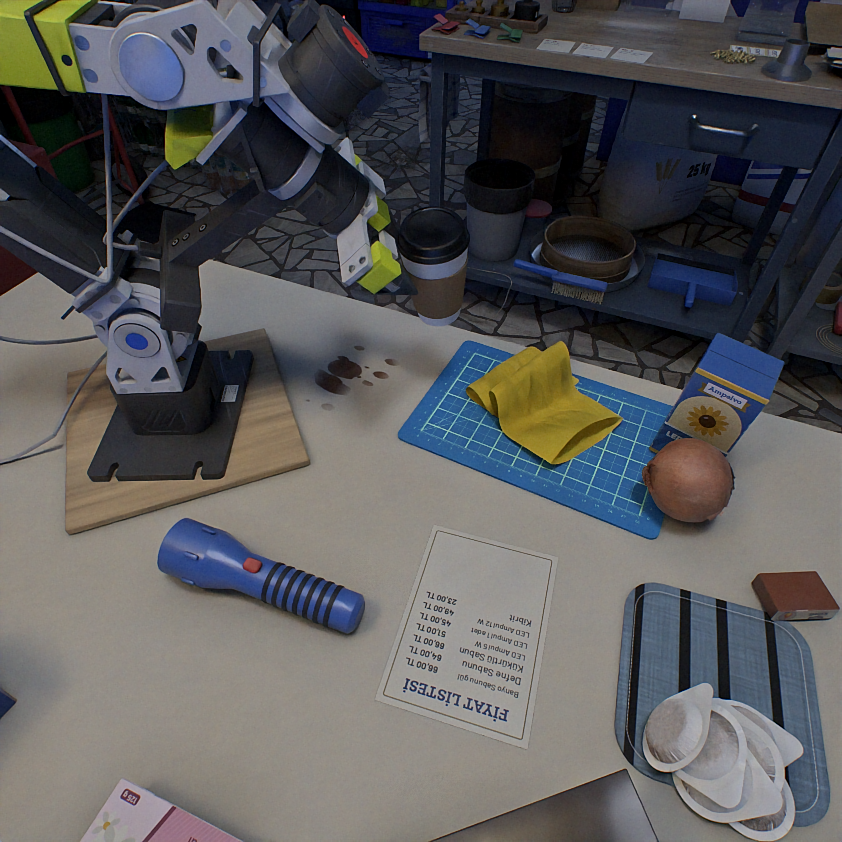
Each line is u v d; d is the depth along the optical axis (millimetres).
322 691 443
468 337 729
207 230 459
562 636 472
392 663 457
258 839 380
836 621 482
